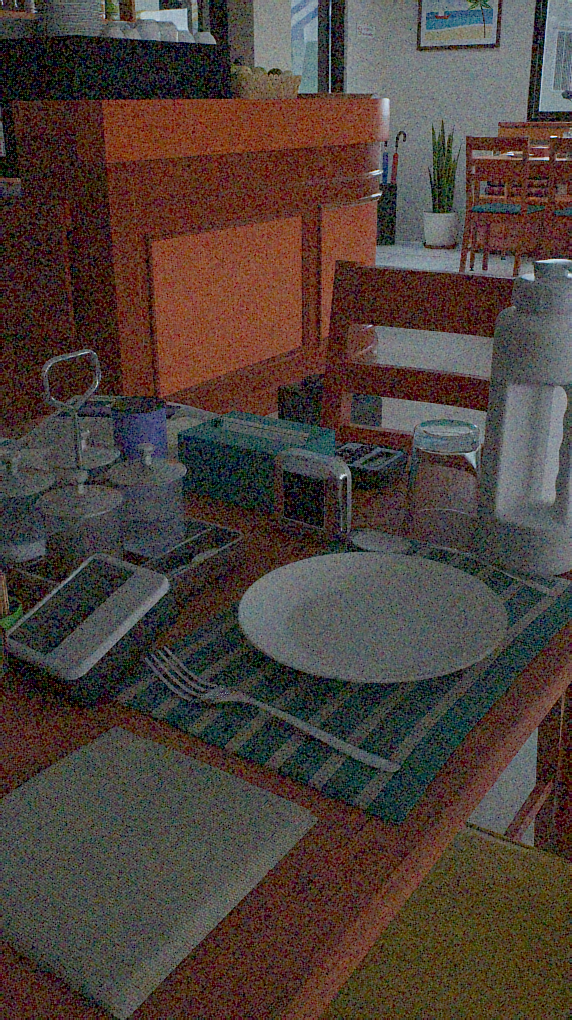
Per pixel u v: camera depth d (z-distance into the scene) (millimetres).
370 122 3940
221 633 716
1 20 2895
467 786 561
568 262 745
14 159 3016
